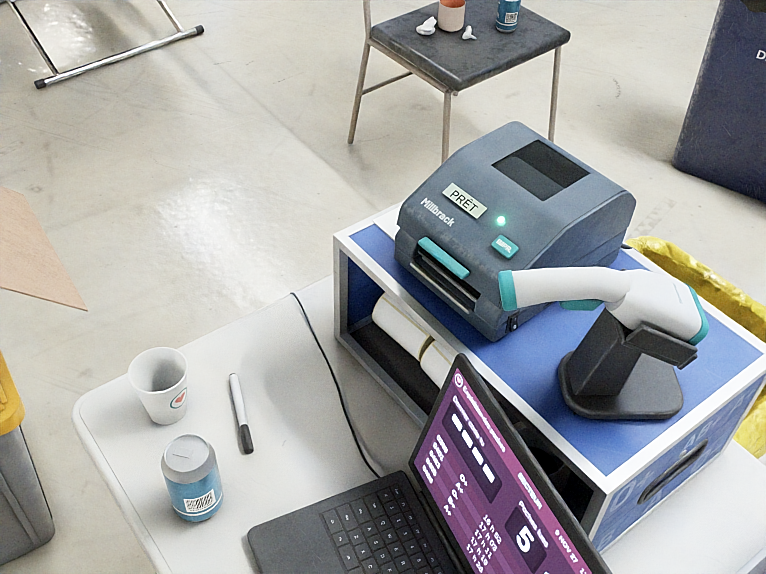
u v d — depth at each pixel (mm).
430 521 1058
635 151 2914
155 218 2576
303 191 2694
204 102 3031
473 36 2446
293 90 3107
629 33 3505
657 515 1094
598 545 1009
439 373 1173
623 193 996
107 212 2588
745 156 2670
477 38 2464
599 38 3466
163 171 2741
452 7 2504
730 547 1066
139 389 1094
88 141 2841
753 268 2515
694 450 1016
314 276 2423
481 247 974
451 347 1004
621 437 921
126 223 2555
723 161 2725
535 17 2568
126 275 2398
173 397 1118
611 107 3104
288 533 1039
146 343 2223
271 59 3256
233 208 2623
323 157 2825
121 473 1109
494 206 993
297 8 3554
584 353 931
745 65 2484
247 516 1072
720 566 1047
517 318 997
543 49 2467
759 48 2429
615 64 3323
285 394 1210
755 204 2731
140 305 2318
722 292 1717
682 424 935
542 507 858
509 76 3231
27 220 1580
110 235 2515
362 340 1280
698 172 2804
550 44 2479
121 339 2230
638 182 2791
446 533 1034
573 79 3233
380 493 1081
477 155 1040
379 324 1262
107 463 1121
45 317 2275
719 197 2750
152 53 3255
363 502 1073
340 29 3441
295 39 3370
